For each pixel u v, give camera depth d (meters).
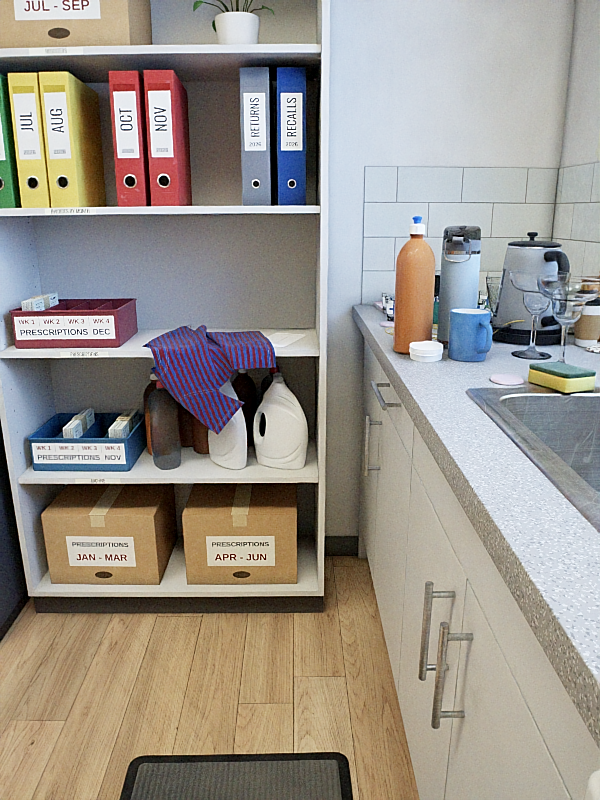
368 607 1.936
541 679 0.566
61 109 1.479
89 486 2.000
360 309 1.870
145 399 1.854
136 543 1.836
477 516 0.637
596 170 1.617
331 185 1.864
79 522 1.817
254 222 1.868
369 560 1.884
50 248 1.882
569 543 0.542
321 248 1.560
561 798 0.518
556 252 1.287
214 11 1.698
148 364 1.993
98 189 1.729
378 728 1.472
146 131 1.571
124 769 1.357
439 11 1.727
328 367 2.030
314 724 1.485
